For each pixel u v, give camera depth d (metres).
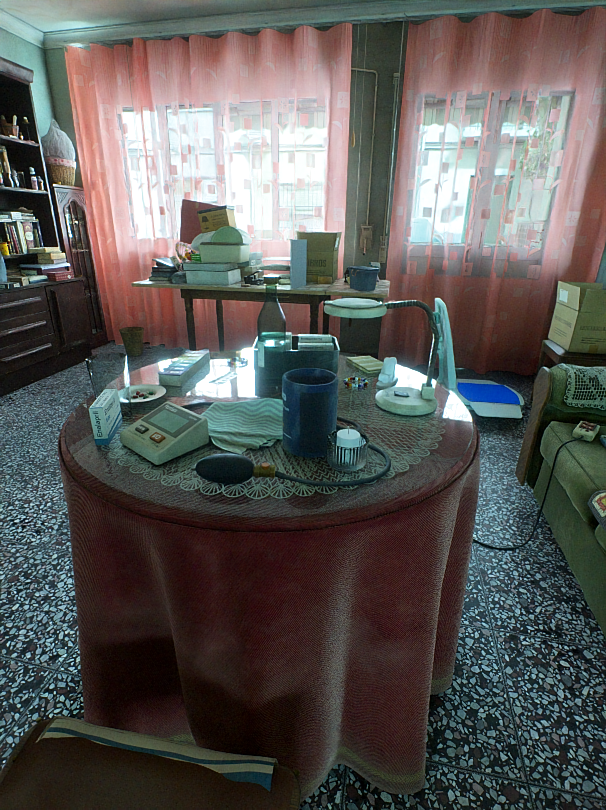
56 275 3.242
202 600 0.622
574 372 1.634
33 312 3.092
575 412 1.679
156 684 0.824
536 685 1.111
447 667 1.030
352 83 3.116
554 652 1.200
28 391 3.033
